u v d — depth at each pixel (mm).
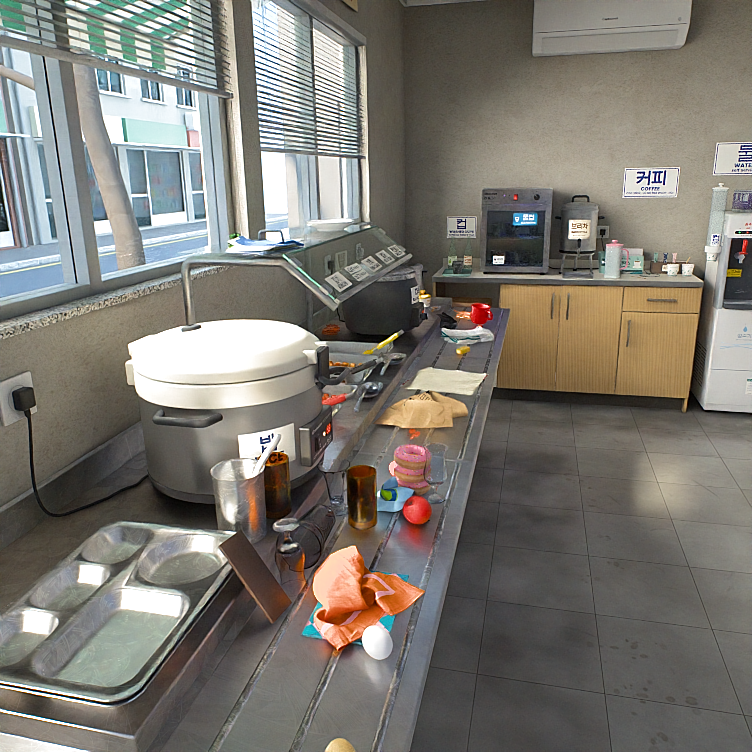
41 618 1009
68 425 1466
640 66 4362
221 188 2251
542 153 4657
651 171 4522
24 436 1339
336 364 2511
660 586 2586
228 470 1298
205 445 1337
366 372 2369
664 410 4486
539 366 4562
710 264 4427
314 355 1398
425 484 1549
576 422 4300
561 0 4162
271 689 974
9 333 1263
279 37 2549
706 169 4443
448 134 4769
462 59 4606
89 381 1528
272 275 2555
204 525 1335
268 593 1134
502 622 2395
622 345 4389
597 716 1972
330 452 1678
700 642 2274
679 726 1931
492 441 4019
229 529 1243
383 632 1029
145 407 1389
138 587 1065
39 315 1369
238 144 2242
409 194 4957
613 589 2573
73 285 1569
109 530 1242
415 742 1894
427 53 4648
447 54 4619
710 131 4373
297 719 919
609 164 4575
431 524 1426
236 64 2167
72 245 1574
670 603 2483
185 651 979
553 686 2091
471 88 4645
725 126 4345
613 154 4551
